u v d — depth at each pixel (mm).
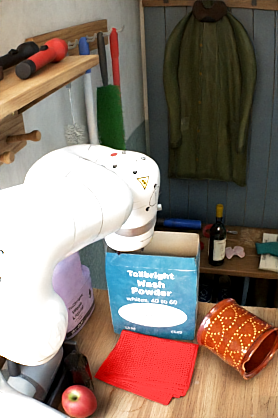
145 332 891
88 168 421
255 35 1611
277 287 2033
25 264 302
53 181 361
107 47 1340
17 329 312
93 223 379
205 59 1620
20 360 324
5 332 314
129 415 711
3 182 809
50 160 433
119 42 1461
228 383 767
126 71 1587
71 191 362
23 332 314
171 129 1779
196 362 825
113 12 1354
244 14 1574
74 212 351
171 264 781
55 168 425
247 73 1580
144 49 1781
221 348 764
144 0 1626
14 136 768
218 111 1714
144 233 561
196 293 808
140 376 786
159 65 1788
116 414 713
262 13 1550
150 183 501
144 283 815
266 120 1796
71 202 352
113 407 729
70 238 344
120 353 844
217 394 744
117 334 909
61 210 335
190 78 1706
